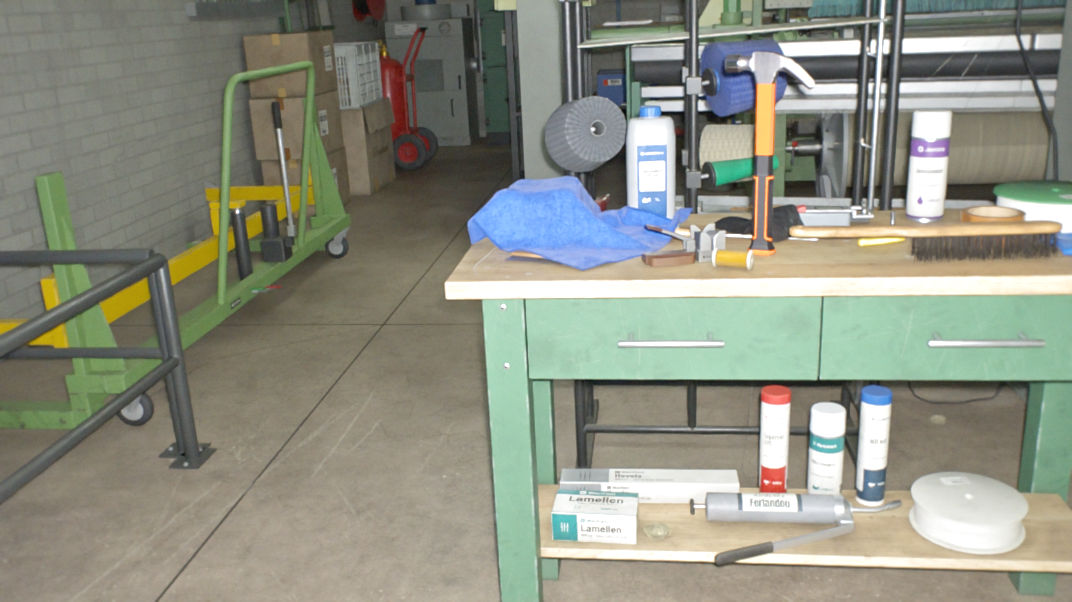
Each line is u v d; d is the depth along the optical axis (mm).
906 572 2066
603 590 2056
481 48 8411
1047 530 1765
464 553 2220
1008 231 1471
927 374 1525
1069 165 2633
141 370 2946
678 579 2081
